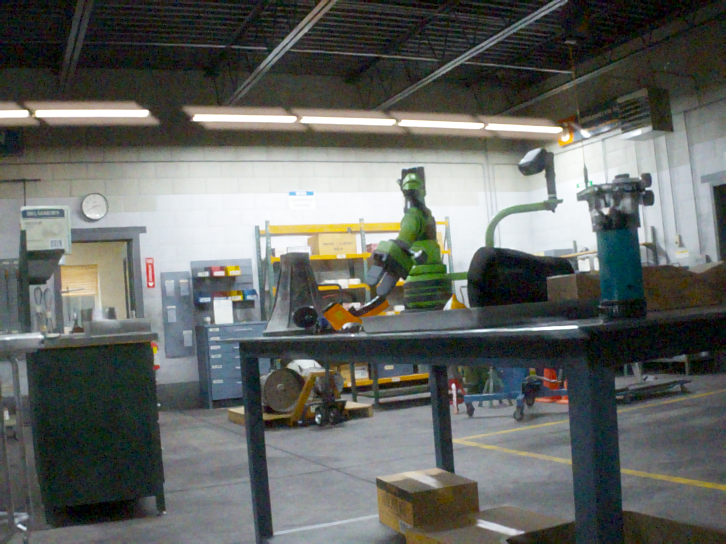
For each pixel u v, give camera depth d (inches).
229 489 172.73
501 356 48.99
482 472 171.11
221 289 380.07
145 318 152.32
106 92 364.82
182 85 380.40
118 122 366.26
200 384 370.32
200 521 143.97
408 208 78.96
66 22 306.41
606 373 41.93
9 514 102.05
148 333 151.10
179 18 314.54
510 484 156.47
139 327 151.70
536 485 153.18
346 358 70.74
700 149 339.96
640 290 45.81
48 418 143.30
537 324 49.31
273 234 393.58
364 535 96.09
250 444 99.21
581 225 417.87
